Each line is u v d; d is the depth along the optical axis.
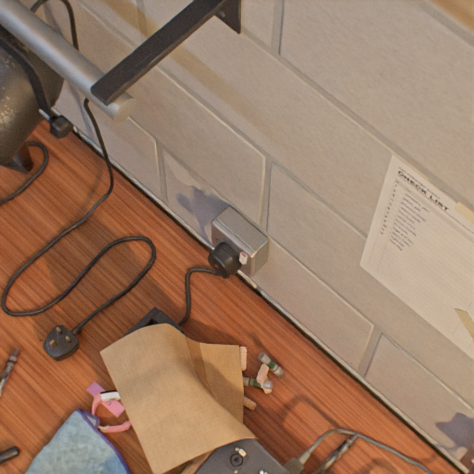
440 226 1.118
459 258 1.138
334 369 1.679
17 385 1.664
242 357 1.673
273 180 1.369
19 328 1.705
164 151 1.609
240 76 1.227
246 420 1.642
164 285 1.739
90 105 1.716
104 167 1.834
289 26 1.059
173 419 1.460
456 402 1.449
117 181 1.822
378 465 1.615
